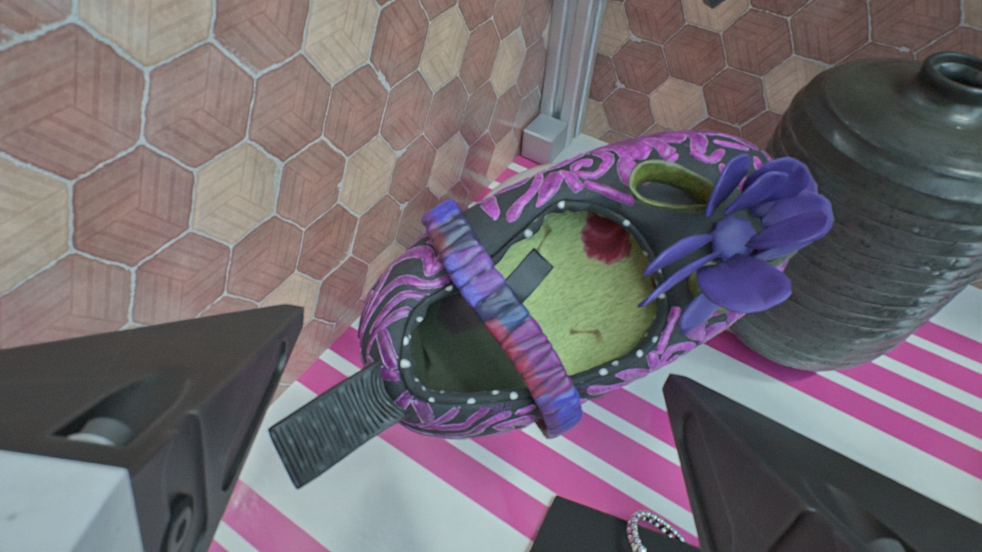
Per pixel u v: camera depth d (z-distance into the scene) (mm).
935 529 78
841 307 266
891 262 239
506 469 296
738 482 93
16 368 69
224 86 199
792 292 279
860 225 237
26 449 55
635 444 307
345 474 291
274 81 217
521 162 461
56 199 167
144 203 193
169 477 65
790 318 288
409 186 338
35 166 159
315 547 268
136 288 205
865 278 251
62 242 175
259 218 243
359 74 257
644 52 411
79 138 165
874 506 81
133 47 167
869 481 90
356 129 272
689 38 387
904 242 231
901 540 74
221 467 81
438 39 297
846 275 254
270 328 100
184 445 68
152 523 61
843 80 251
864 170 227
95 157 172
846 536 71
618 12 403
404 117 302
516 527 277
